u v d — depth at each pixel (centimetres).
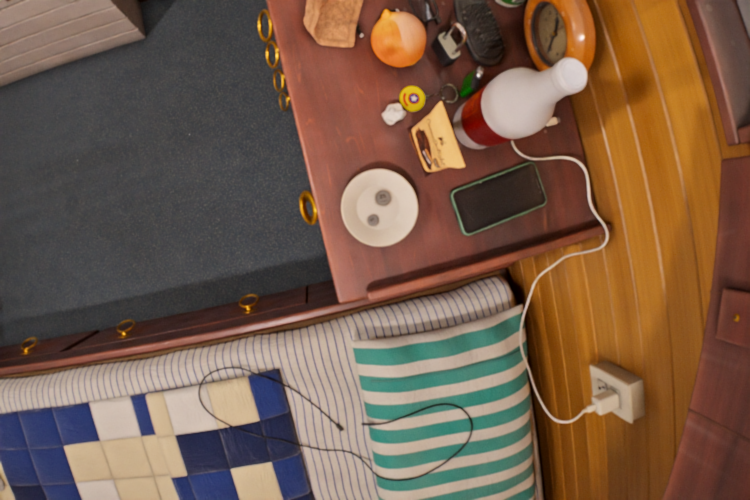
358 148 67.2
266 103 153.1
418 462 86.6
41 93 153.3
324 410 97.0
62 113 153.0
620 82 54.8
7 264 151.0
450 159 51.6
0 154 152.5
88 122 152.9
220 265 151.2
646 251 56.5
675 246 50.2
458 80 67.6
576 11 53.2
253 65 153.5
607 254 66.7
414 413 86.7
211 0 154.4
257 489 92.7
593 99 62.0
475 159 67.2
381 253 66.7
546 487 104.7
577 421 84.3
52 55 143.7
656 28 45.2
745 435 24.9
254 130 152.8
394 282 65.7
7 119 152.9
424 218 66.9
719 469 26.4
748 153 36.1
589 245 71.7
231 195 152.0
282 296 132.7
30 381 101.1
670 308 52.7
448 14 68.0
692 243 47.0
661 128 48.9
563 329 86.1
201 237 151.5
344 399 97.1
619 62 53.8
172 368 99.1
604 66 57.3
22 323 150.3
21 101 153.2
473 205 65.9
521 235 66.8
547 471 103.2
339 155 67.2
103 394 97.7
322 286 135.1
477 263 63.8
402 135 67.3
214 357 99.5
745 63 32.0
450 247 66.7
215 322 115.8
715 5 32.2
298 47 67.8
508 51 67.8
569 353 84.8
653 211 54.0
